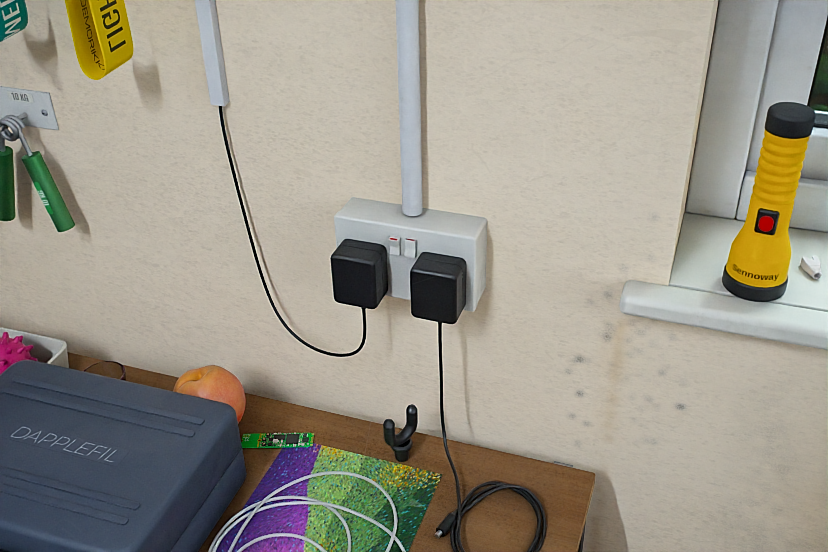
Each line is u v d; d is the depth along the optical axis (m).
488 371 0.993
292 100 0.891
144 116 0.964
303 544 0.890
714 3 0.740
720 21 0.851
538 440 1.022
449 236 0.864
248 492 0.949
